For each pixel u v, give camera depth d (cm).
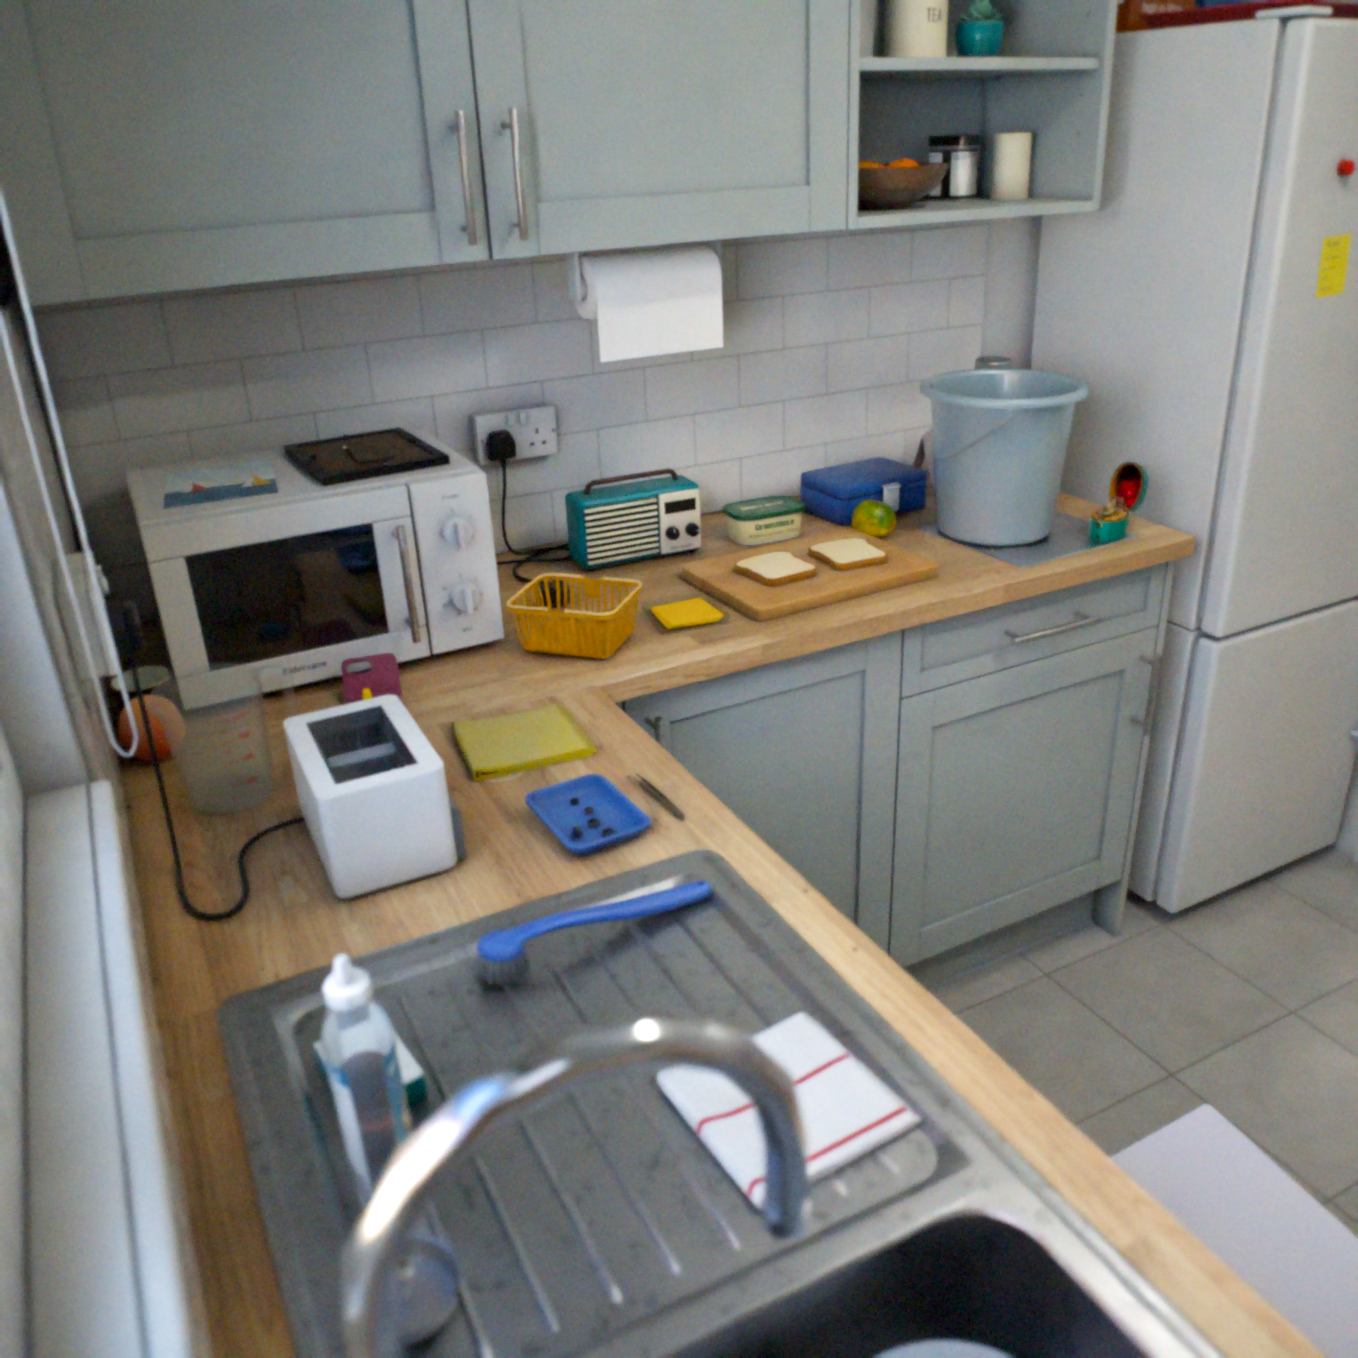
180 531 148.5
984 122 227.1
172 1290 56.2
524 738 147.0
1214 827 244.9
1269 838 256.7
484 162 158.6
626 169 168.7
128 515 184.1
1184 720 236.3
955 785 211.0
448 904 117.3
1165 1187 124.7
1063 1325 77.8
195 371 181.0
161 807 136.9
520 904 116.8
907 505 227.5
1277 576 223.8
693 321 190.1
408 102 152.2
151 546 147.6
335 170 151.3
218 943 112.8
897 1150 87.1
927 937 221.8
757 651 173.7
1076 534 212.6
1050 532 214.1
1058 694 214.9
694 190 174.5
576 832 126.4
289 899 119.1
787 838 196.8
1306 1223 117.7
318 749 127.0
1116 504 211.4
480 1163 87.3
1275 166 189.4
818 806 197.4
